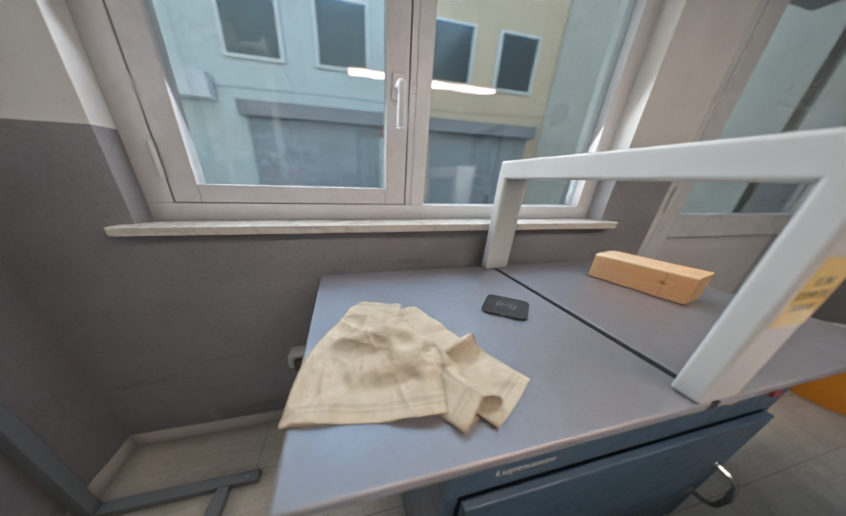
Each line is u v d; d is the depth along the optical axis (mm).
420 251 764
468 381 311
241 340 752
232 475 734
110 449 740
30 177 490
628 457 384
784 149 234
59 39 432
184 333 701
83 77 469
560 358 379
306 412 272
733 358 274
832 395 1044
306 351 376
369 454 239
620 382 337
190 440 849
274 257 668
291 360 772
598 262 698
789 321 258
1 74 426
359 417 273
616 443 374
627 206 880
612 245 947
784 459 853
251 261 658
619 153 373
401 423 270
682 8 639
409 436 257
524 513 369
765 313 251
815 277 229
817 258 221
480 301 552
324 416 268
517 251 852
